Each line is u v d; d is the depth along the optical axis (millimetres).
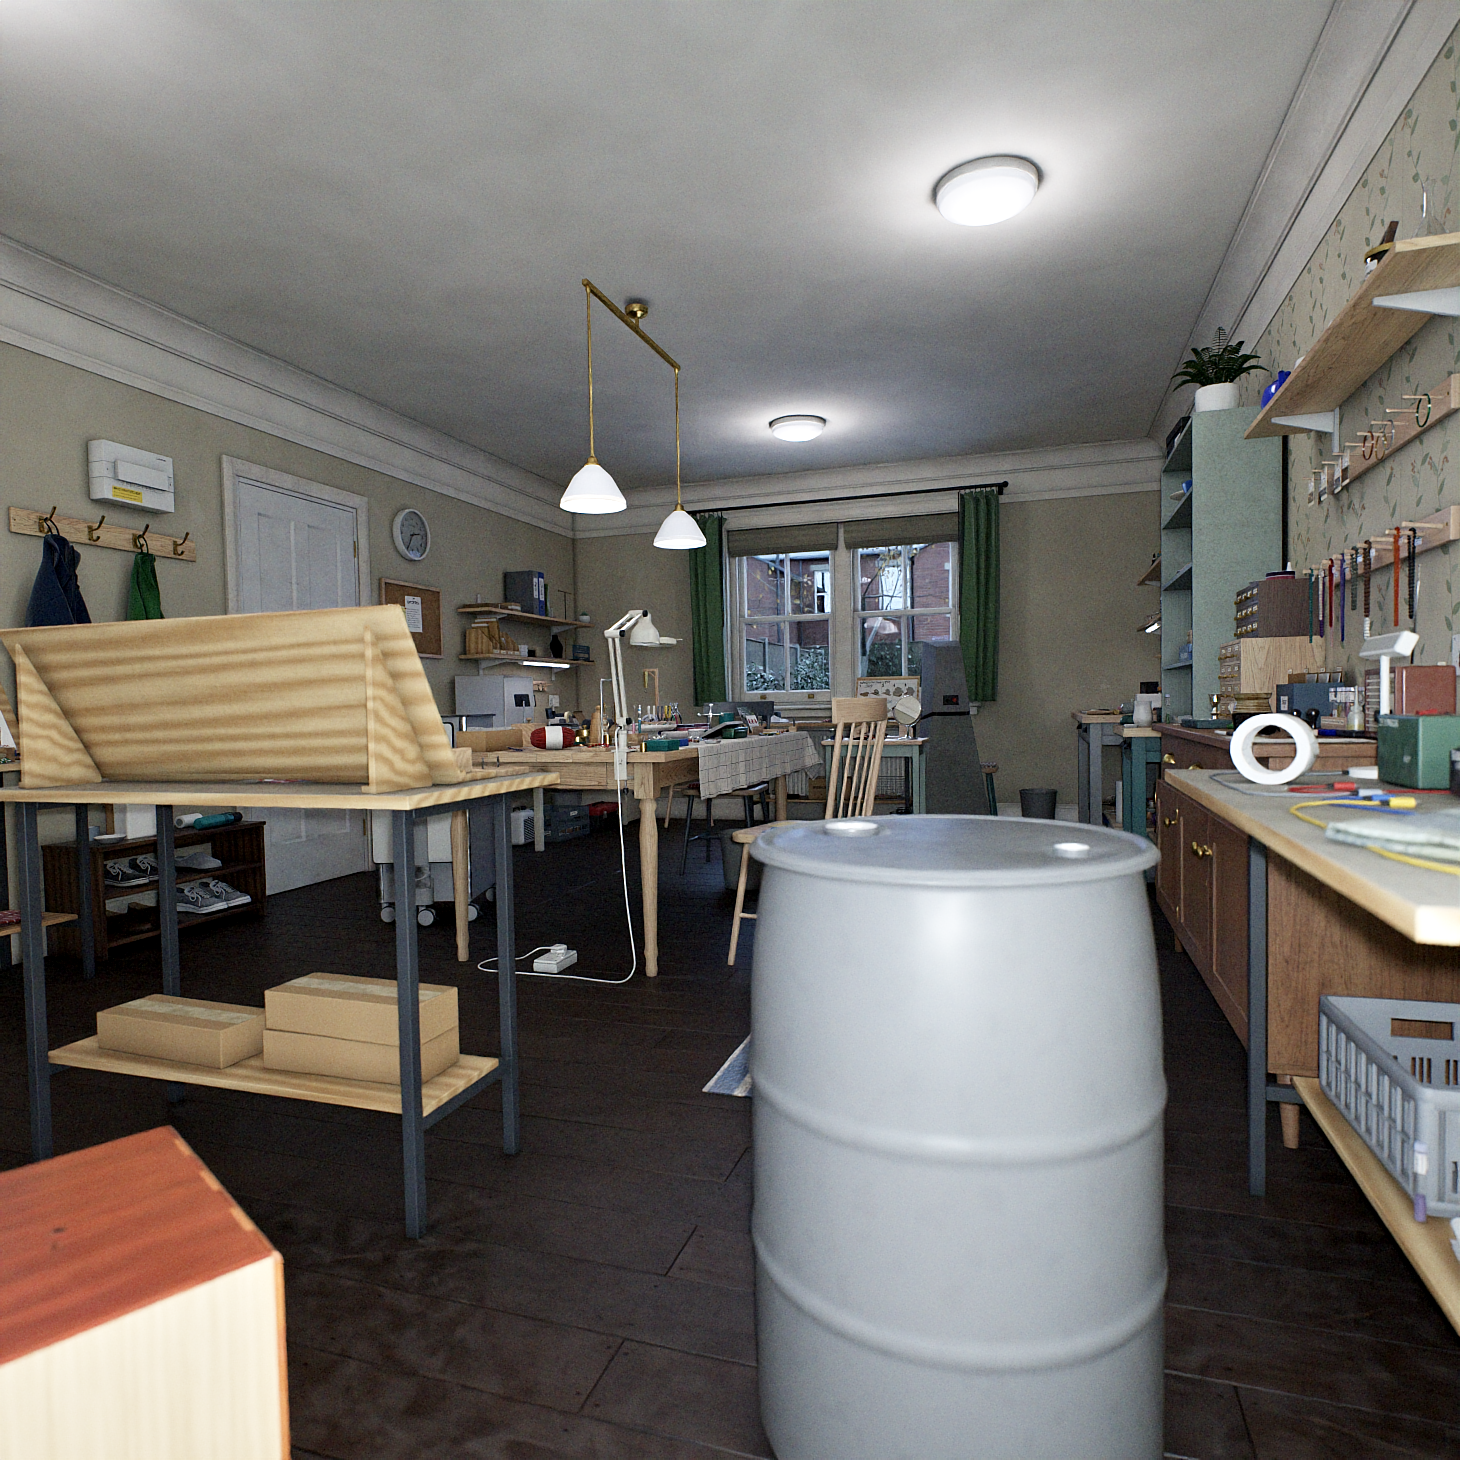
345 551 5021
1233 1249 1490
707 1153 1844
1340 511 2648
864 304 3949
